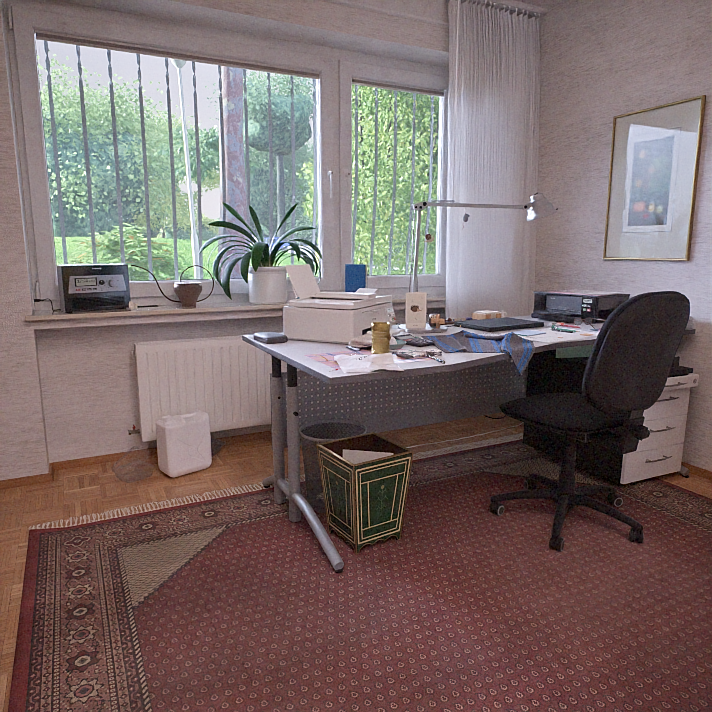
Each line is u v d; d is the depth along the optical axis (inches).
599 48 129.38
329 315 94.89
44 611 72.19
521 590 76.60
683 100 112.17
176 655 64.37
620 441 83.76
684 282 116.06
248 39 126.97
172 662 63.28
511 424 150.16
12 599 75.24
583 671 61.91
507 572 80.86
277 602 74.01
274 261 131.47
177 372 122.21
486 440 136.58
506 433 142.83
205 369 124.81
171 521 96.02
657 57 117.29
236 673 61.64
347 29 126.71
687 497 105.23
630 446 84.37
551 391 122.07
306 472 99.63
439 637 67.34
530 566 82.38
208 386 125.47
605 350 77.25
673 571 81.09
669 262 118.59
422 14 133.26
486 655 64.35
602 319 121.35
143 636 67.53
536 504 102.37
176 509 100.38
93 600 74.45
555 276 146.51
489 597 75.06
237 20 119.55
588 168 134.72
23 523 96.08
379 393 112.01
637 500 104.00
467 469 118.62
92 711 56.58
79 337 117.77
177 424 113.58
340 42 132.31
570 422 84.85
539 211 113.81
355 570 81.38
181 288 121.42
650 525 94.59
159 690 59.27
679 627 69.10
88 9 112.54
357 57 139.03
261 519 96.73
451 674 61.48
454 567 82.13
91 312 112.45
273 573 80.63
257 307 125.93
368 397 111.02
